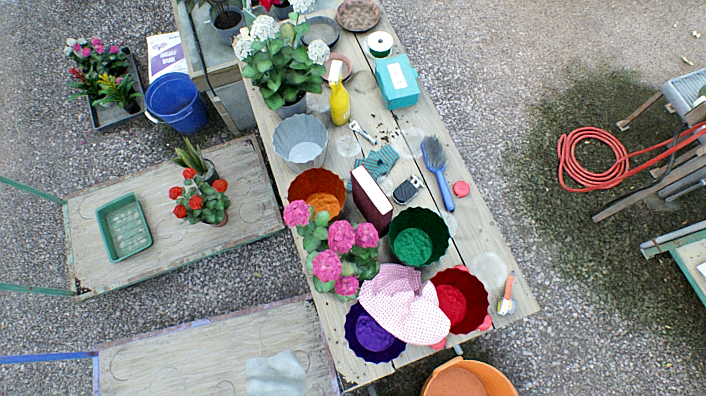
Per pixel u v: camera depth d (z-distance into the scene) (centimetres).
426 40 243.2
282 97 113.1
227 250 176.8
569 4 255.0
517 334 179.8
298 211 78.7
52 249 195.5
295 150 124.8
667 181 149.3
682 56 236.3
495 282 109.3
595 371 173.2
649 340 178.2
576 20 249.7
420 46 241.7
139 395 152.6
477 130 219.7
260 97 132.6
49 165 213.1
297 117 115.8
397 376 173.5
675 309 183.2
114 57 212.7
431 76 232.9
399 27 247.8
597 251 193.5
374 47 133.9
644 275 189.0
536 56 239.0
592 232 197.2
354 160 123.6
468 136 218.0
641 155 213.3
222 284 188.9
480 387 171.0
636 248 194.3
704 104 130.8
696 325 180.2
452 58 238.1
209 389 153.4
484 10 253.0
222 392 153.0
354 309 98.5
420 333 92.2
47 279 189.8
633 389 170.7
